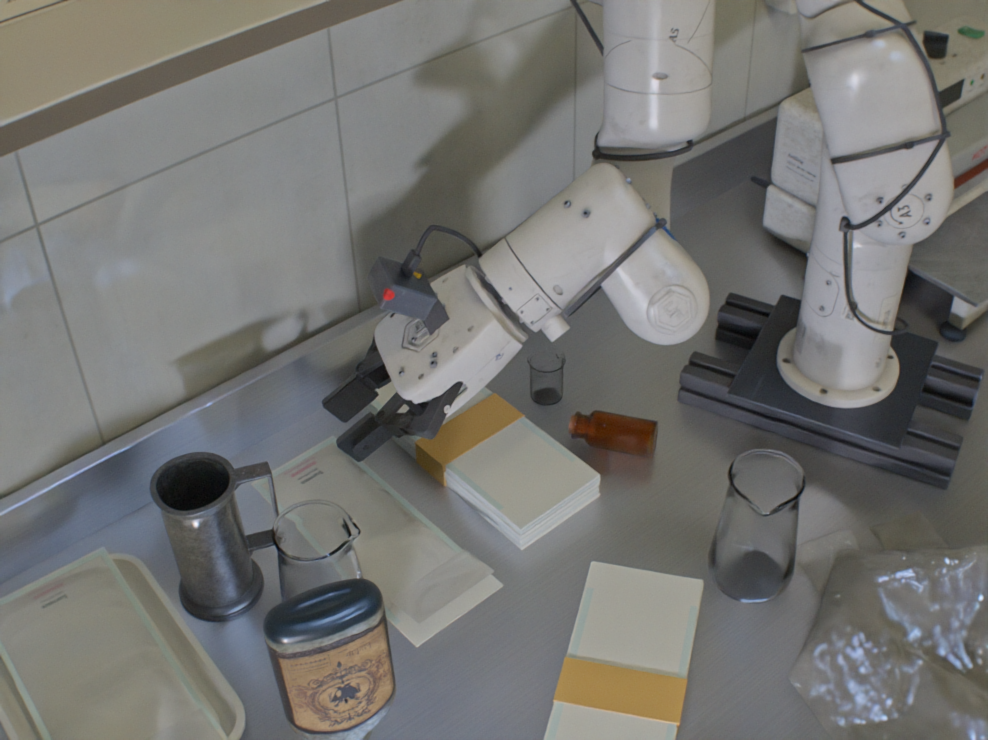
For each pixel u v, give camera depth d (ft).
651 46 2.883
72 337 3.457
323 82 3.588
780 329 4.194
